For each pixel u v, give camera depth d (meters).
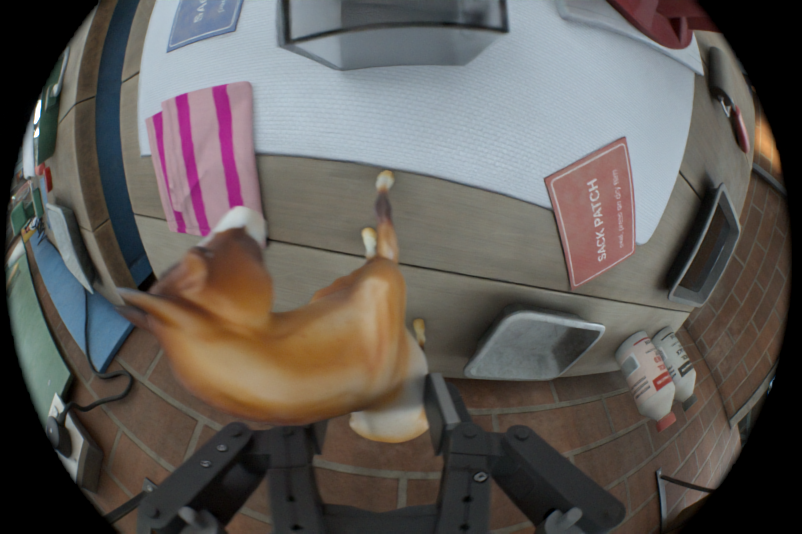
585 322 0.187
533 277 0.201
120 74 0.094
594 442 0.210
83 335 0.133
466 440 0.064
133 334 0.211
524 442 0.059
